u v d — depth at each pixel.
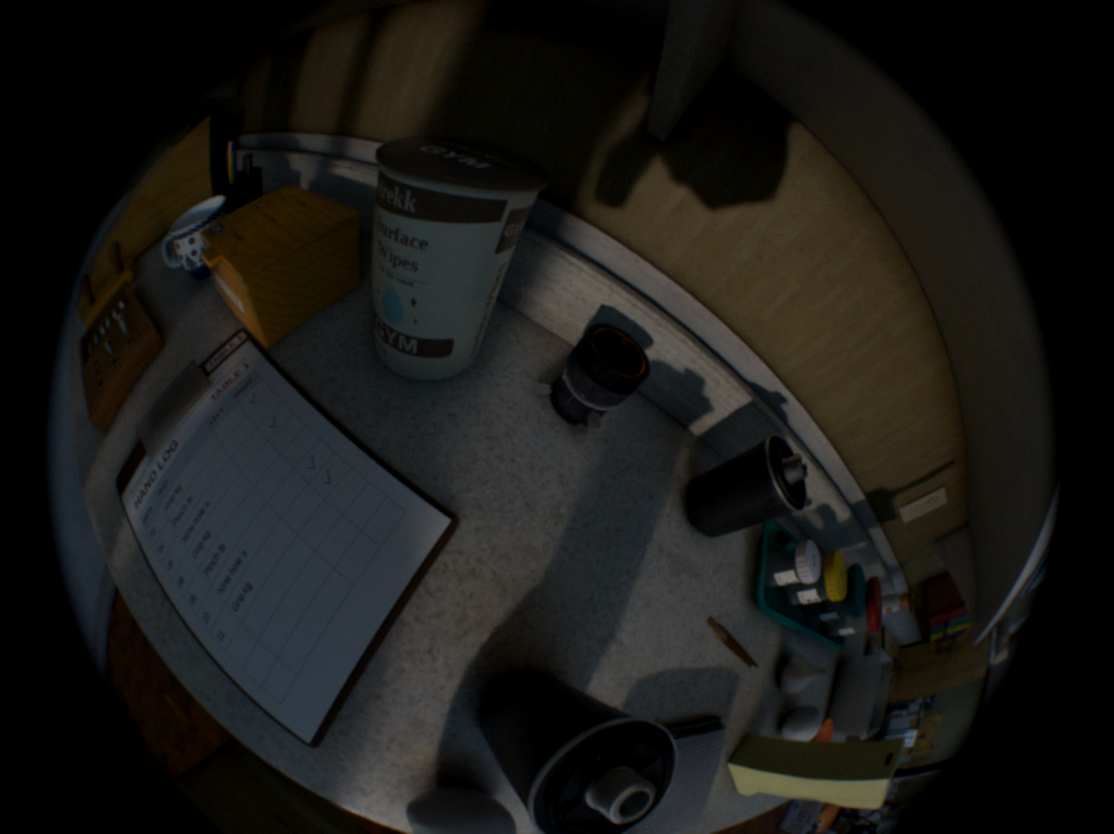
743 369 0.321
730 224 0.214
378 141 0.226
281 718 0.100
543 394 0.306
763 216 0.191
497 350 0.314
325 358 0.231
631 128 0.176
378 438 0.227
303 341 0.227
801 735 0.199
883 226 0.118
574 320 0.333
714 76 0.099
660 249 0.267
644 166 0.204
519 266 0.302
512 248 0.187
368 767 0.113
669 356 0.319
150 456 0.107
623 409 0.352
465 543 0.223
